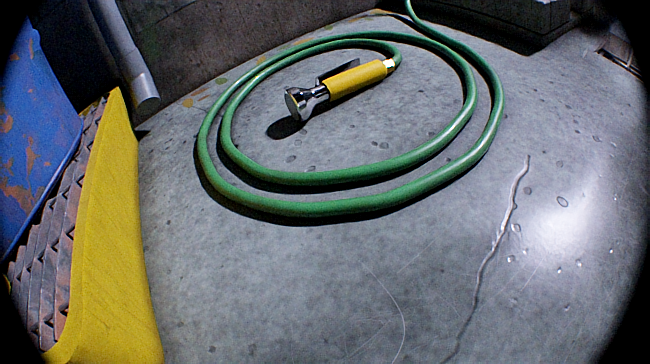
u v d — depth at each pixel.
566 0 0.440
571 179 0.263
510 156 0.314
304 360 0.223
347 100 0.472
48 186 0.280
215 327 0.260
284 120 0.476
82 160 0.335
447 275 0.245
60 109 0.328
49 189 0.282
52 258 0.213
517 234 0.248
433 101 0.420
